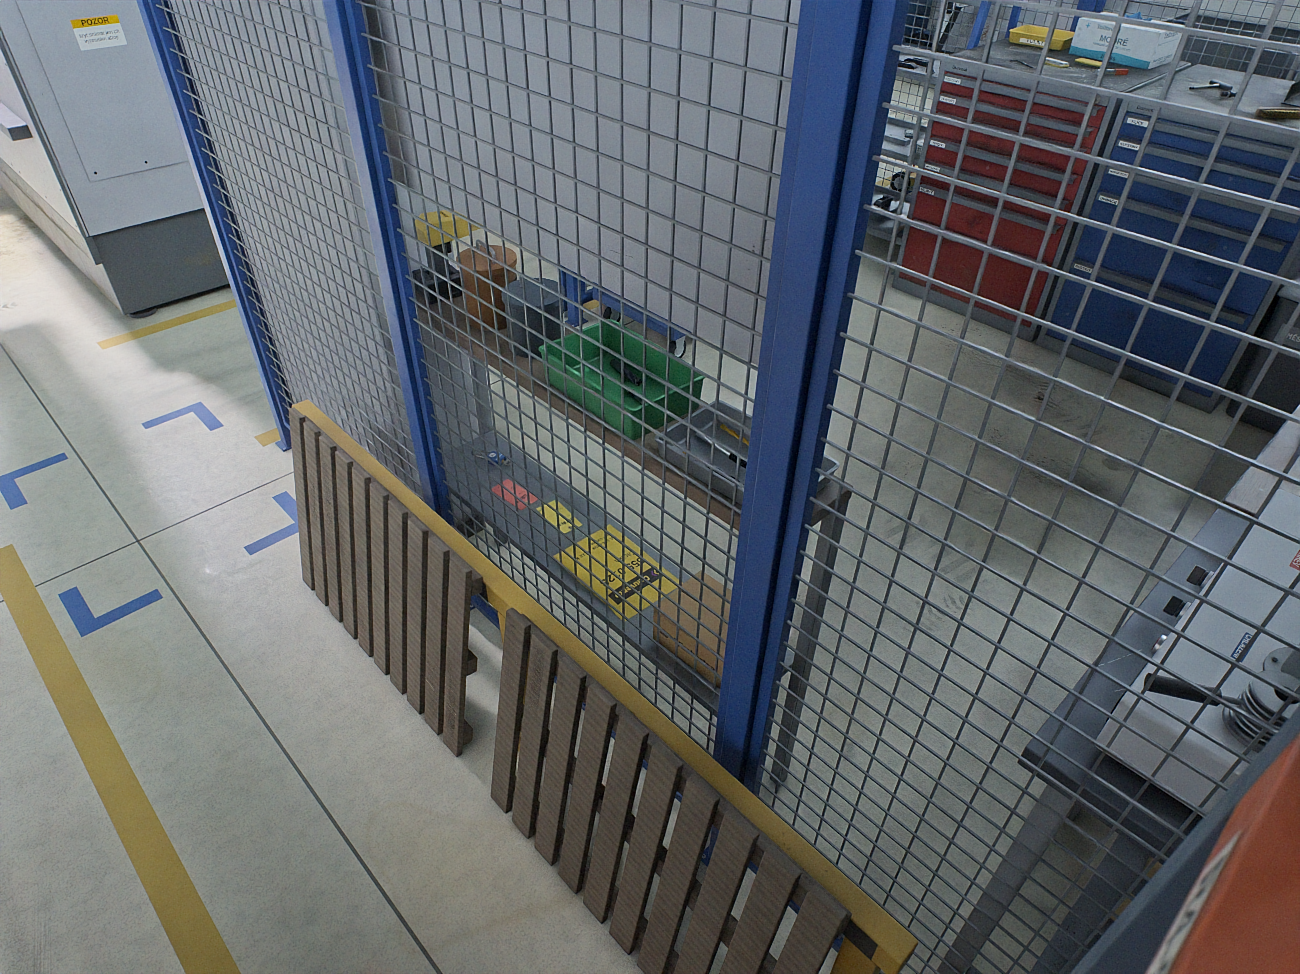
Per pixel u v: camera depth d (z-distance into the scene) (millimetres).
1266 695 945
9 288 3917
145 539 2630
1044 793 1156
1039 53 3463
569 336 1663
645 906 1629
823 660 2300
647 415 1505
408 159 1611
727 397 3295
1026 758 1097
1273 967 214
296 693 2192
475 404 2306
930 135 3587
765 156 993
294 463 2274
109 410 3168
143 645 2307
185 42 2153
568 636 1684
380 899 1789
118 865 1837
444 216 1850
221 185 2443
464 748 2073
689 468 1439
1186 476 2950
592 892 1739
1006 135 735
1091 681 1171
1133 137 3044
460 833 1905
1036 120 3216
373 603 2151
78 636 2328
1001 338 3686
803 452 1084
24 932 1728
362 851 1869
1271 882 231
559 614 2415
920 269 3899
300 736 2093
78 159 3227
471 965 1691
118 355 3473
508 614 1664
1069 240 3379
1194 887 265
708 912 1454
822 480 1399
